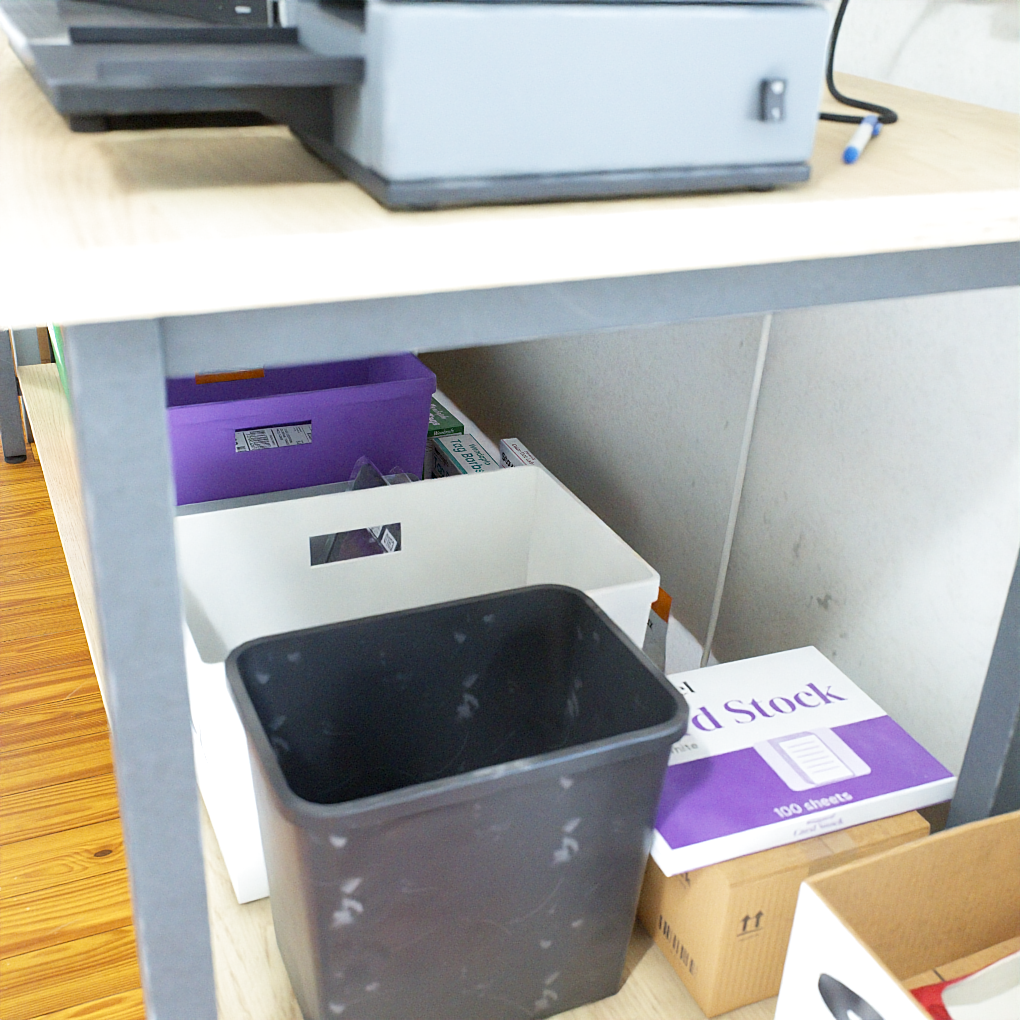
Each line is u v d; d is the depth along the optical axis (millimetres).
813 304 721
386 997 934
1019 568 947
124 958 1304
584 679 1072
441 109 573
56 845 1448
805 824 1016
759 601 1432
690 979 1063
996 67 1002
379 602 1327
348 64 580
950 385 1102
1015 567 950
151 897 701
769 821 1007
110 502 589
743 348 1385
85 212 572
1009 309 1028
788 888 1009
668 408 1554
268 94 628
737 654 1493
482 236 586
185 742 665
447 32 559
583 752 876
